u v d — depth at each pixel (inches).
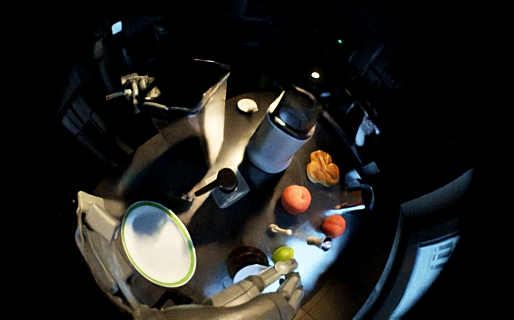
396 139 26.16
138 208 8.02
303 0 51.51
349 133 21.47
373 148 21.83
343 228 11.46
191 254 8.14
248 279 3.31
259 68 90.47
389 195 16.78
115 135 15.23
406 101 28.52
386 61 94.06
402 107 30.81
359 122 26.21
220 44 71.94
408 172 14.42
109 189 7.16
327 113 22.28
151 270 5.42
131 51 68.18
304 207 11.73
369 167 19.73
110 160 14.91
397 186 15.88
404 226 10.41
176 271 6.80
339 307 5.17
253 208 12.95
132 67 57.03
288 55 134.10
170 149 12.86
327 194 16.31
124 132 37.18
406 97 29.60
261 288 2.97
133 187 9.19
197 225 10.42
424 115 13.53
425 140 11.56
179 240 8.76
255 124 18.04
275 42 99.51
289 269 4.33
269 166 13.79
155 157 11.77
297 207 11.54
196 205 11.32
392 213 12.82
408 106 25.49
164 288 4.92
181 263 7.56
